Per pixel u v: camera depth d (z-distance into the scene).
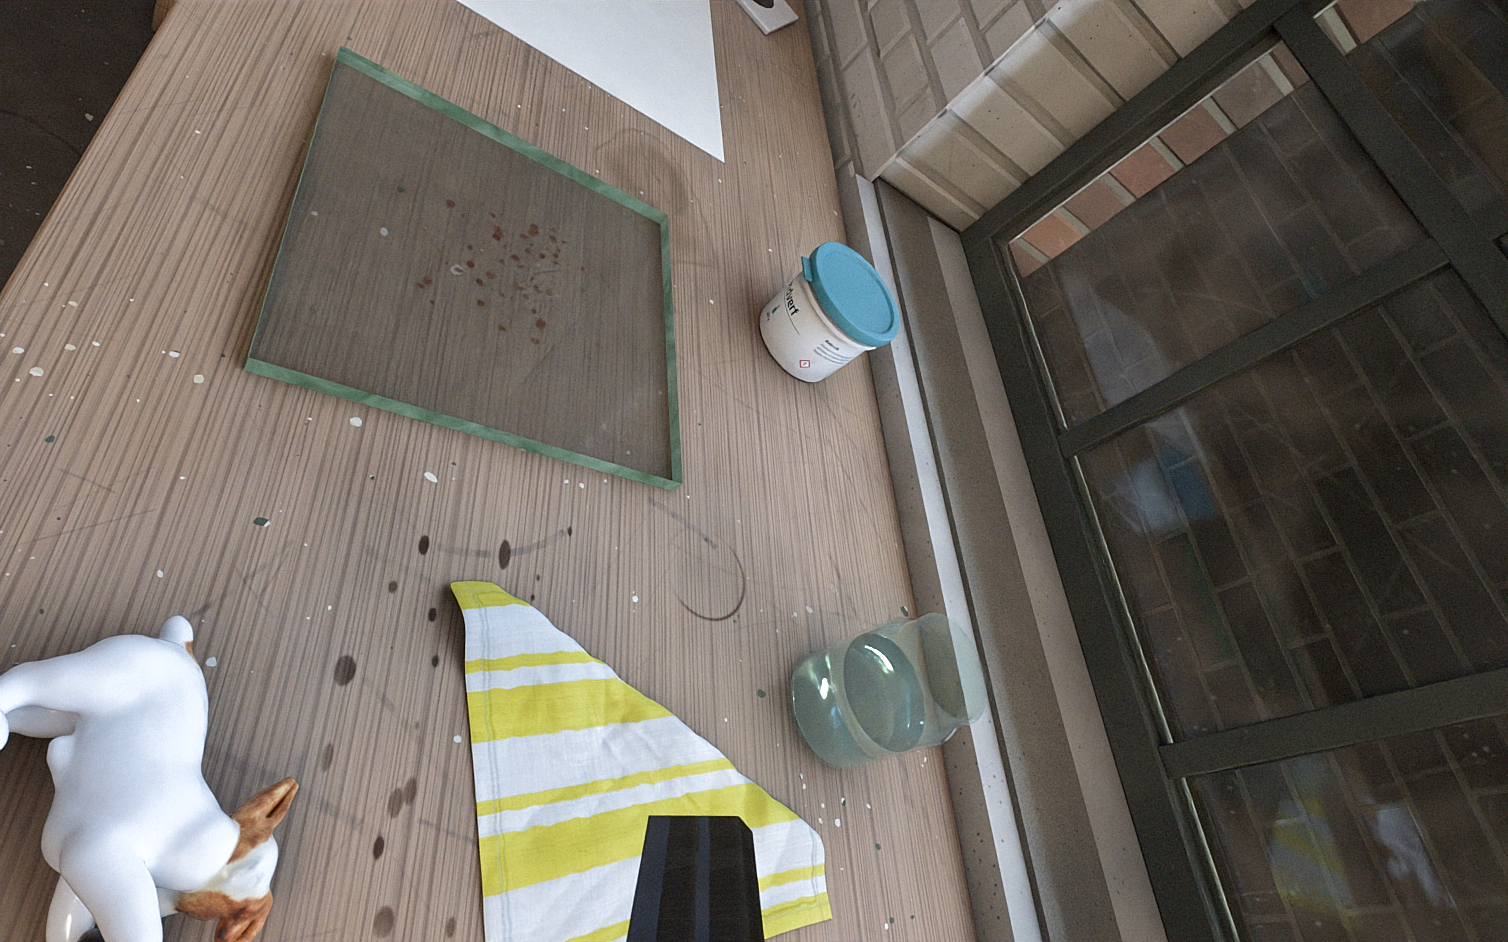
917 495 0.705
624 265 0.630
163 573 0.340
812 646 0.568
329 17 0.550
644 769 0.436
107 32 1.390
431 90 0.581
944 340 0.858
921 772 0.579
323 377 0.426
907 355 0.801
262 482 0.382
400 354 0.463
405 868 0.346
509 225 0.569
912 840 0.543
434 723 0.381
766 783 0.488
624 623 0.476
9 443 0.326
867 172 0.953
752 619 0.543
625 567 0.495
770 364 0.694
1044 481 0.813
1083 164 0.898
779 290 0.760
